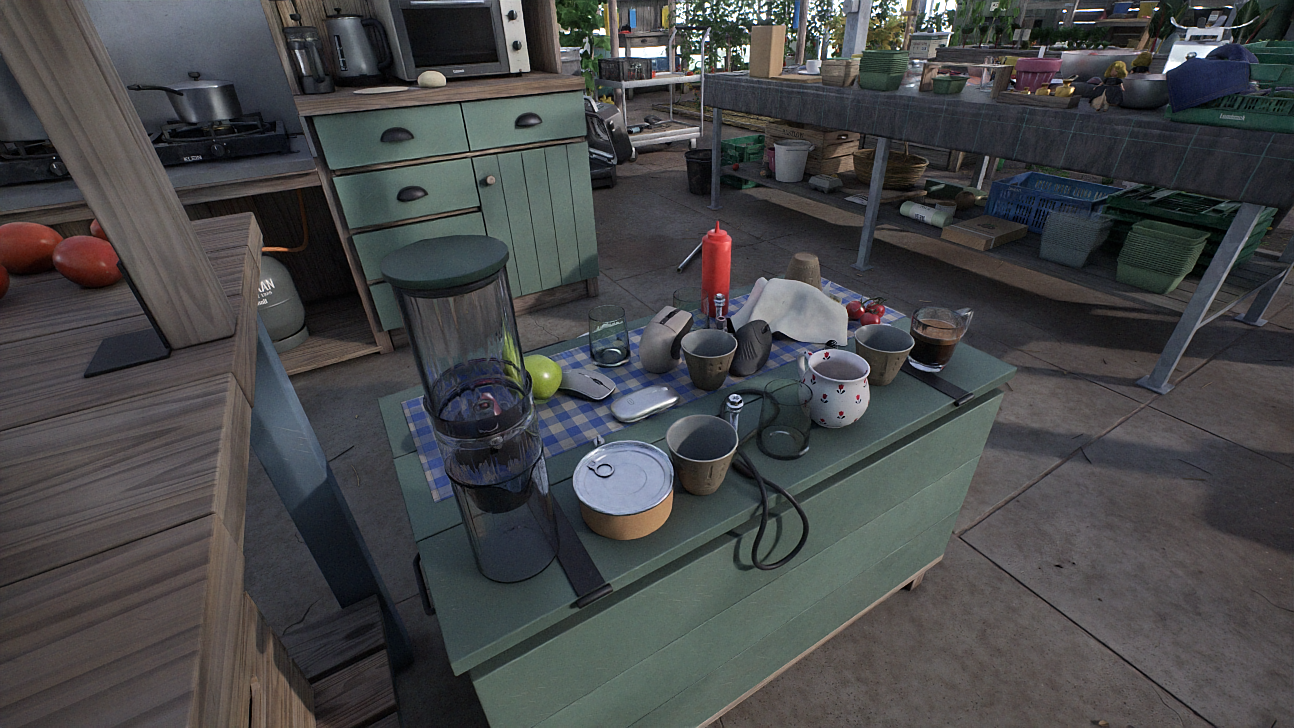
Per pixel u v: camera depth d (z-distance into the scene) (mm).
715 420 707
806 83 2657
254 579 1266
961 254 2783
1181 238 1705
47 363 397
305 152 1779
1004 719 970
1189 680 1015
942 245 2896
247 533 1383
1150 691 1001
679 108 7065
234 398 365
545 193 2141
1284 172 1378
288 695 721
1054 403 1730
